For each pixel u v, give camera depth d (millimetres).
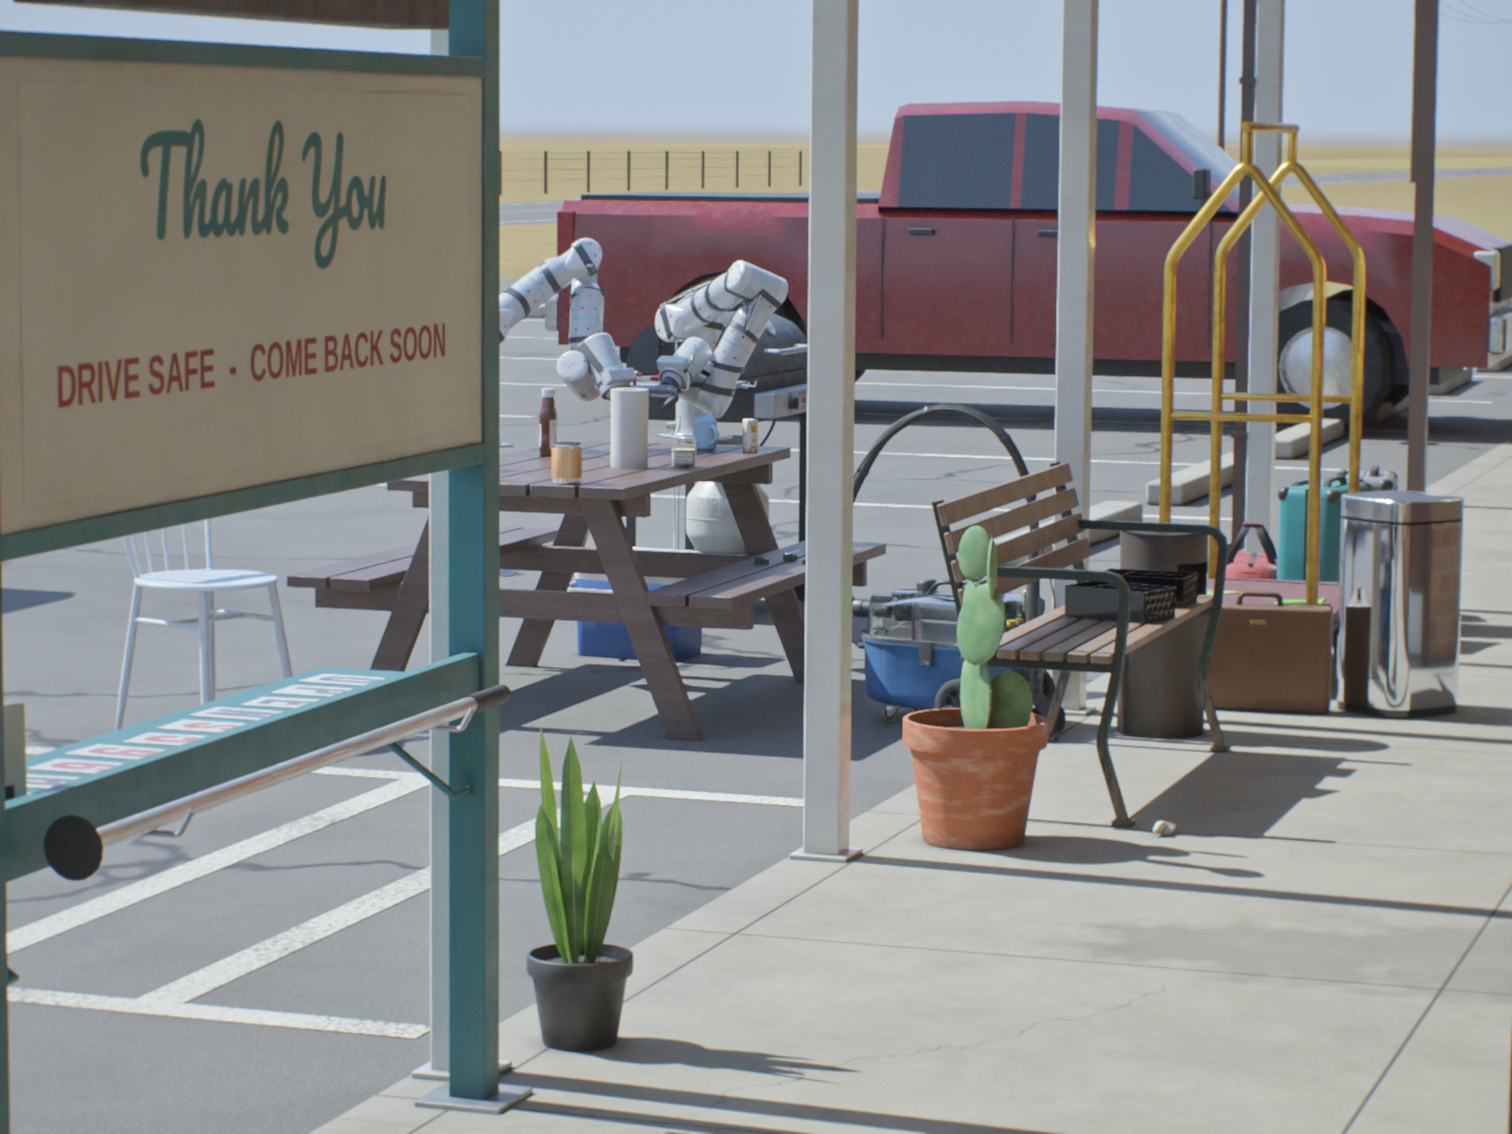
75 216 5018
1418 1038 7080
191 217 5339
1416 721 10968
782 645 11651
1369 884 8549
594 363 11496
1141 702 10614
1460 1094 6664
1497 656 12375
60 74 4963
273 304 5604
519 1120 6437
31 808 4986
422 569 10725
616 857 6979
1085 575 9215
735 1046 6976
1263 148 13654
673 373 11623
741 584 10577
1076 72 10845
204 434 5407
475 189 6324
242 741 5582
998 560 9618
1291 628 11070
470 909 6499
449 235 6225
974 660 8914
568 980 6877
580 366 11507
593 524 10543
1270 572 12903
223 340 5452
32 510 4944
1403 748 10476
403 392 6075
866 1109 6530
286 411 5663
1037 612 10658
